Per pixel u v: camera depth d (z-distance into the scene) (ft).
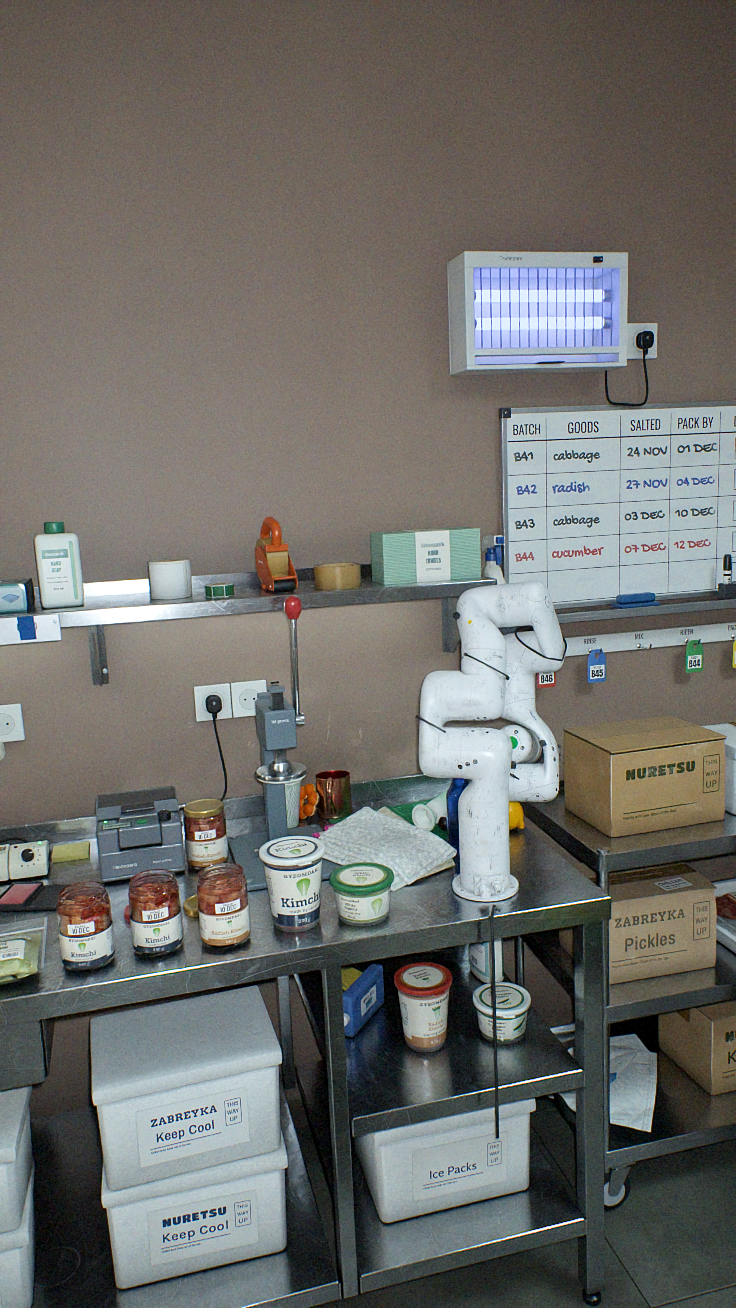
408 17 6.908
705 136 7.626
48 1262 6.101
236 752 7.502
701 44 7.492
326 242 7.022
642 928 7.128
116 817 6.503
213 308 6.899
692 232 7.736
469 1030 6.508
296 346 7.092
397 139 7.029
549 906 5.731
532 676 6.233
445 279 7.291
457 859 6.479
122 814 6.521
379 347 7.250
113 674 7.157
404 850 6.263
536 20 7.141
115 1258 5.814
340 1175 5.710
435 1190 6.292
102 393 6.805
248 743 7.514
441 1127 6.194
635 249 7.637
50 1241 6.266
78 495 6.880
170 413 6.945
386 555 6.847
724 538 8.225
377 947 5.475
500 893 5.749
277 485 7.229
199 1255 5.937
